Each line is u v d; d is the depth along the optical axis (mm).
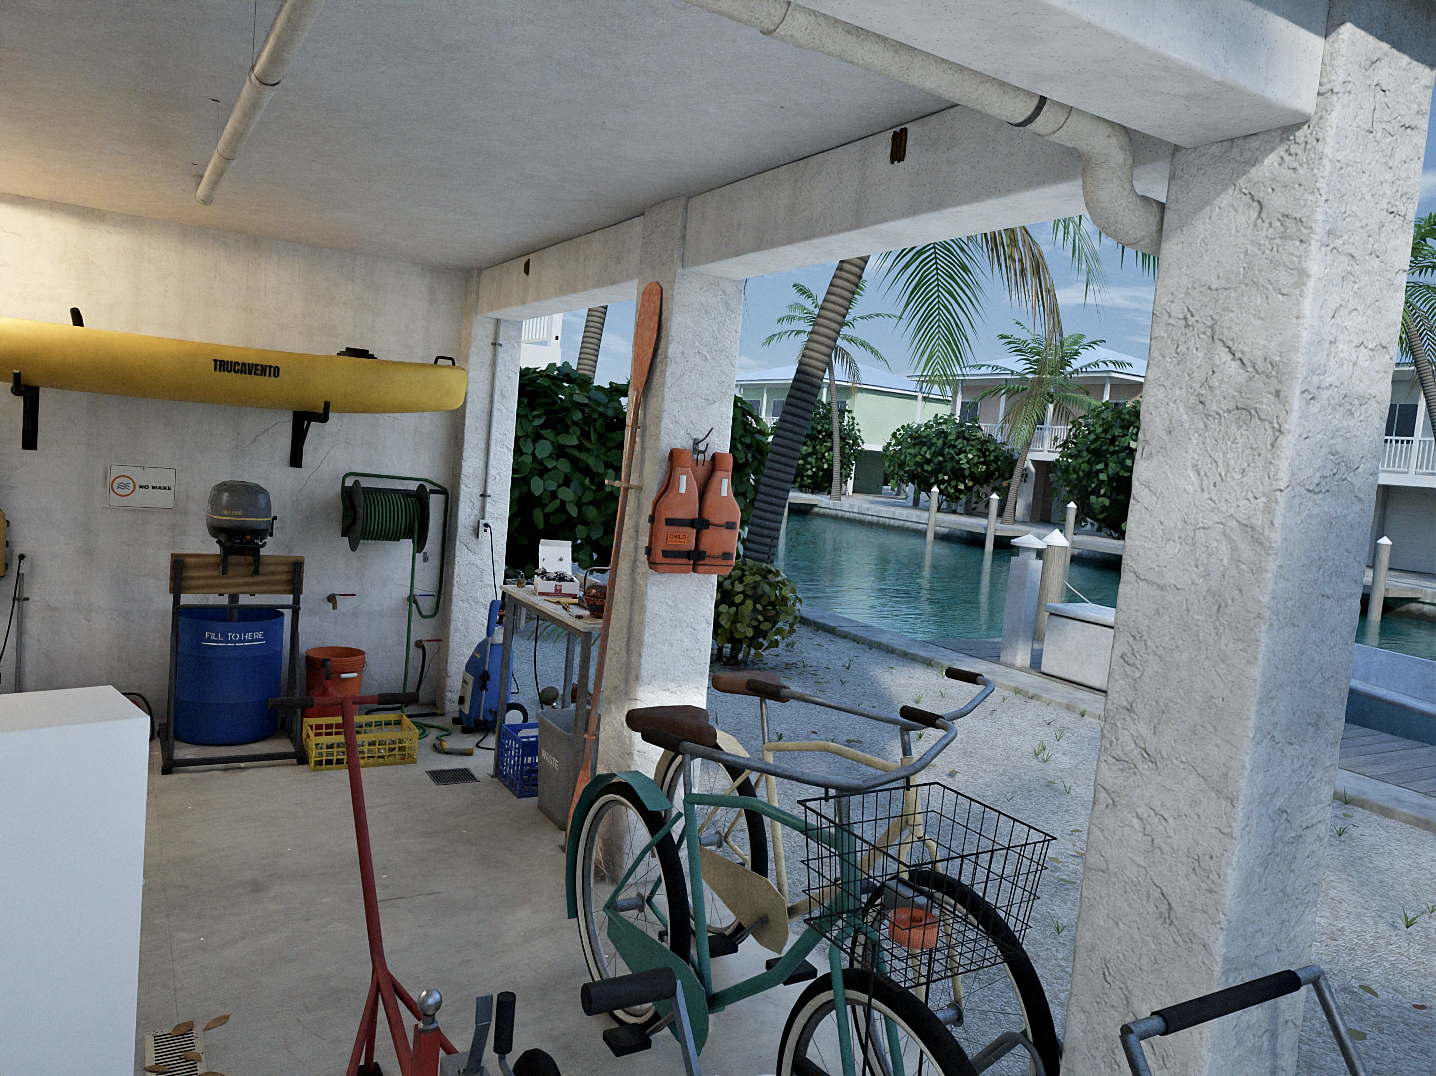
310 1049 2589
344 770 4655
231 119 2575
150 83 2819
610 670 3861
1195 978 1763
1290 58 1594
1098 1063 1926
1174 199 1857
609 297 4412
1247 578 1711
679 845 2664
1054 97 1650
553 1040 2724
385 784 4524
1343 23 1613
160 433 5039
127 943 2109
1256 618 1695
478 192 3757
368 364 4848
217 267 5083
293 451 5353
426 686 5859
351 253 5392
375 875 3612
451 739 5263
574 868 3122
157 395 4500
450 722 5564
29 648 4864
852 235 2786
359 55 2452
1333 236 1658
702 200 3450
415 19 2202
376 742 4733
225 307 5121
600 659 3723
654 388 3641
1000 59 1521
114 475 4948
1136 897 1869
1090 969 1950
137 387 4398
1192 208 1825
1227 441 1752
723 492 3646
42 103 3115
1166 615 1840
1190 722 1790
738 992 2288
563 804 4162
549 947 3217
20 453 4759
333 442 5453
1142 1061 1423
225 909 3269
